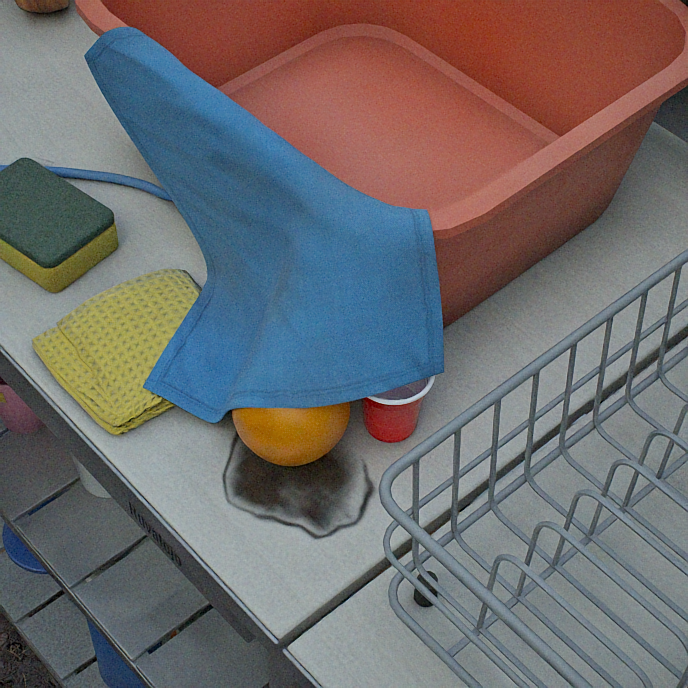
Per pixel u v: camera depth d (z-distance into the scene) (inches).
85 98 41.87
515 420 33.96
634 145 36.16
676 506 32.35
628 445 33.50
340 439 33.50
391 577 30.98
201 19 40.08
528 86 40.61
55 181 37.57
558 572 30.16
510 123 41.11
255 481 32.63
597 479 32.82
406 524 26.12
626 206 39.04
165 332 34.58
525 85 40.68
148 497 32.34
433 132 40.80
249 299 34.79
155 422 33.77
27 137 40.65
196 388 33.72
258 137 32.00
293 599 30.58
